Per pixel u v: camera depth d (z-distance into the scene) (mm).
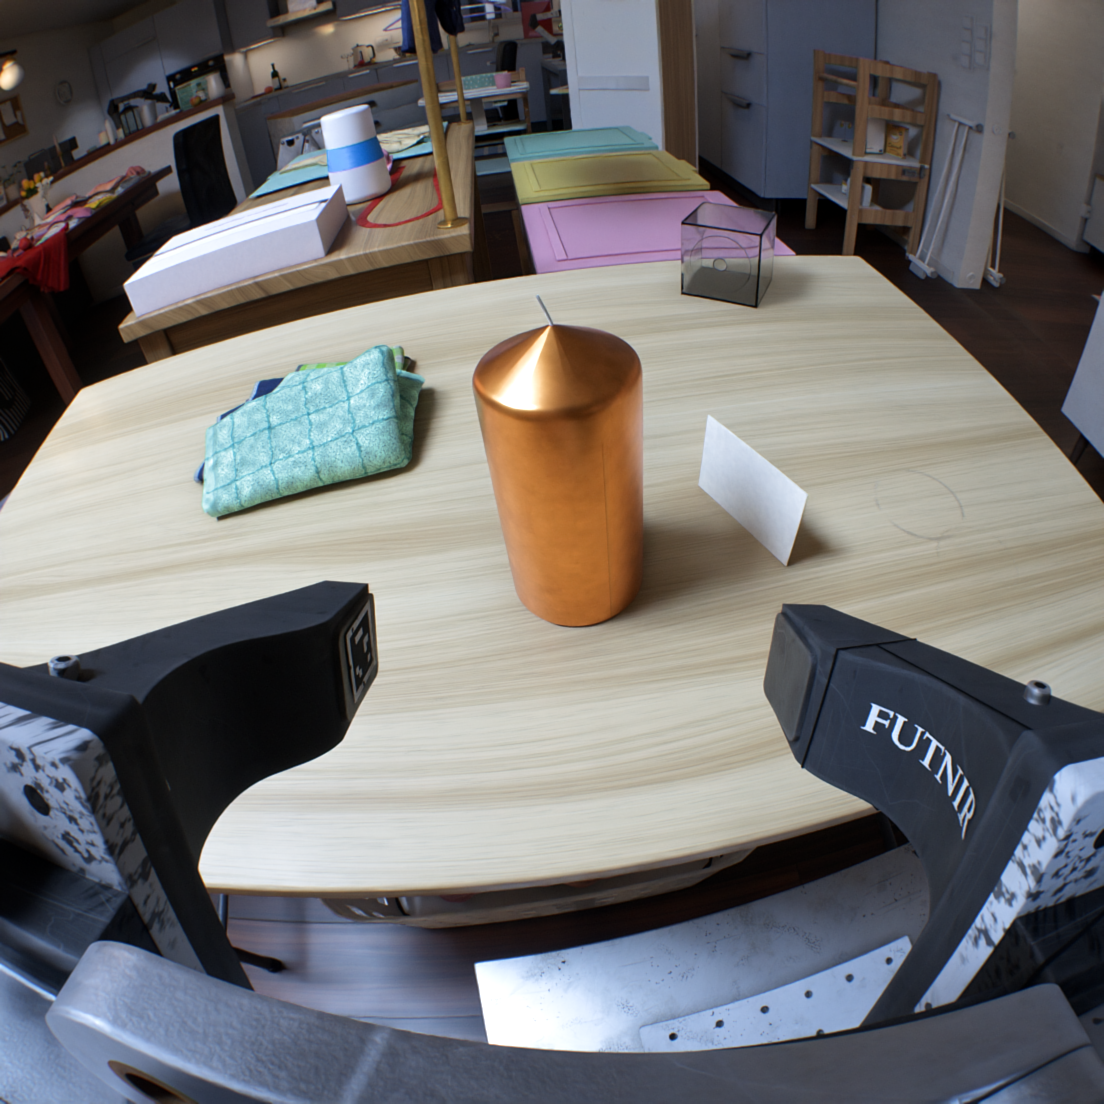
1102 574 307
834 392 450
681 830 247
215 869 240
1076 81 2049
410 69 4105
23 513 453
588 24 1849
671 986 388
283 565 372
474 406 468
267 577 366
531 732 286
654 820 252
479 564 360
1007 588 311
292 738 85
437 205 743
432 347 541
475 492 402
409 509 396
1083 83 2002
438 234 653
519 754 279
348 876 240
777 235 2556
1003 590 311
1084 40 1790
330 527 392
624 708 291
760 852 875
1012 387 1667
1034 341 1881
